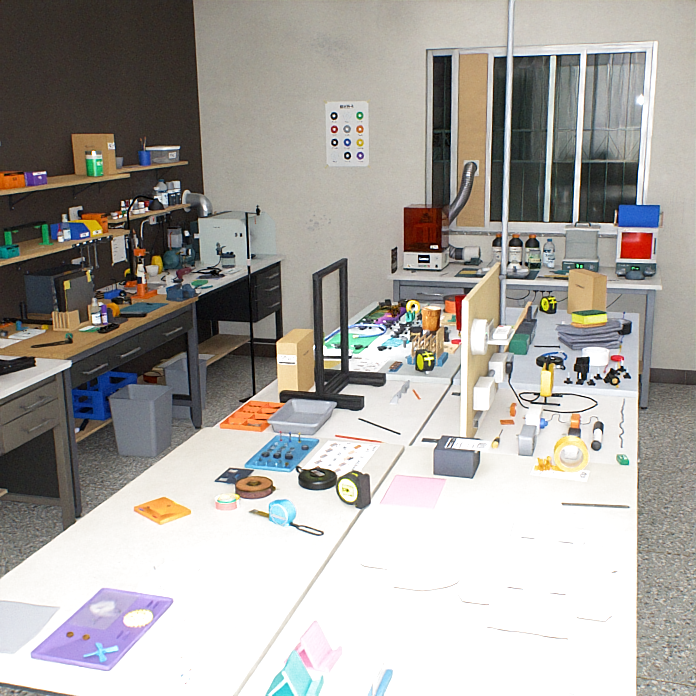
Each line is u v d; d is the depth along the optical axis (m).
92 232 4.828
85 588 1.961
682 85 5.545
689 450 4.841
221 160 6.509
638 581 3.526
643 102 5.683
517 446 2.791
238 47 6.276
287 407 3.083
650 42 5.561
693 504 4.193
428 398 3.262
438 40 5.887
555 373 3.471
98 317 4.427
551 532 2.176
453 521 2.240
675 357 5.938
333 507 2.336
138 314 4.600
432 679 1.632
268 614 1.848
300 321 6.633
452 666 1.669
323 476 2.467
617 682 1.618
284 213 6.469
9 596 1.935
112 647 1.726
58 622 1.834
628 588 1.928
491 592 1.913
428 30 5.890
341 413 3.116
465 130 6.007
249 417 3.021
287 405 3.082
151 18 5.774
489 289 2.999
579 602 1.870
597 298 4.255
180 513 2.287
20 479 4.162
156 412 4.795
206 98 6.430
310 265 6.507
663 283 5.849
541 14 5.675
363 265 6.394
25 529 4.045
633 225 5.569
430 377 3.450
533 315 4.301
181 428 5.289
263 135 6.376
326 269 3.141
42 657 1.705
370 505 2.340
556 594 1.902
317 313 3.092
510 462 2.613
